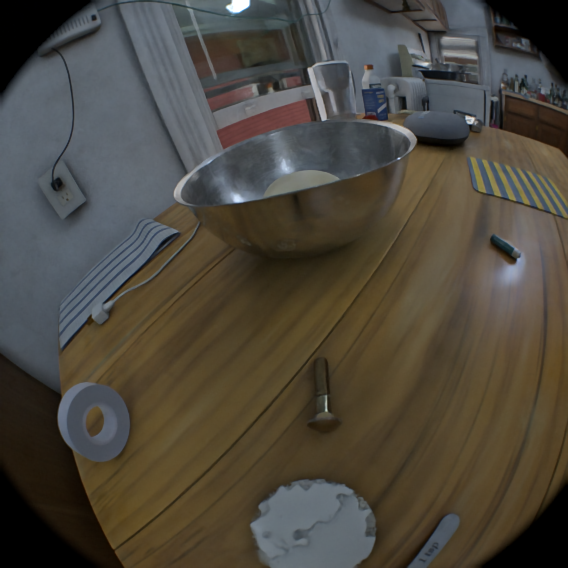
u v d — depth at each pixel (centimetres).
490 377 12.8
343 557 7.2
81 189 40.6
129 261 38.9
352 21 75.7
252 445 14.7
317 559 7.4
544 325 13.0
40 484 16.5
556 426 7.5
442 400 13.3
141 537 9.1
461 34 126.4
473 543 5.2
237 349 21.0
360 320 19.9
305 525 9.0
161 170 55.3
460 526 6.6
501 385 12.0
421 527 7.7
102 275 39.2
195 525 10.4
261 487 12.3
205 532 10.0
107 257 44.2
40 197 32.7
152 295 30.2
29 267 35.0
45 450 25.2
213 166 30.3
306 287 24.1
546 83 90.9
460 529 6.5
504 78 127.4
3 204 25.0
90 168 40.4
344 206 16.2
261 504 10.7
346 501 9.9
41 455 22.9
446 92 107.0
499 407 11.1
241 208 16.0
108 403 15.5
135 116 42.9
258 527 9.3
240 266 29.2
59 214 36.4
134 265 37.2
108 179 45.2
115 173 46.0
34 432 25.8
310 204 15.5
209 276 29.5
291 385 17.5
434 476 9.9
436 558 5.6
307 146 34.0
